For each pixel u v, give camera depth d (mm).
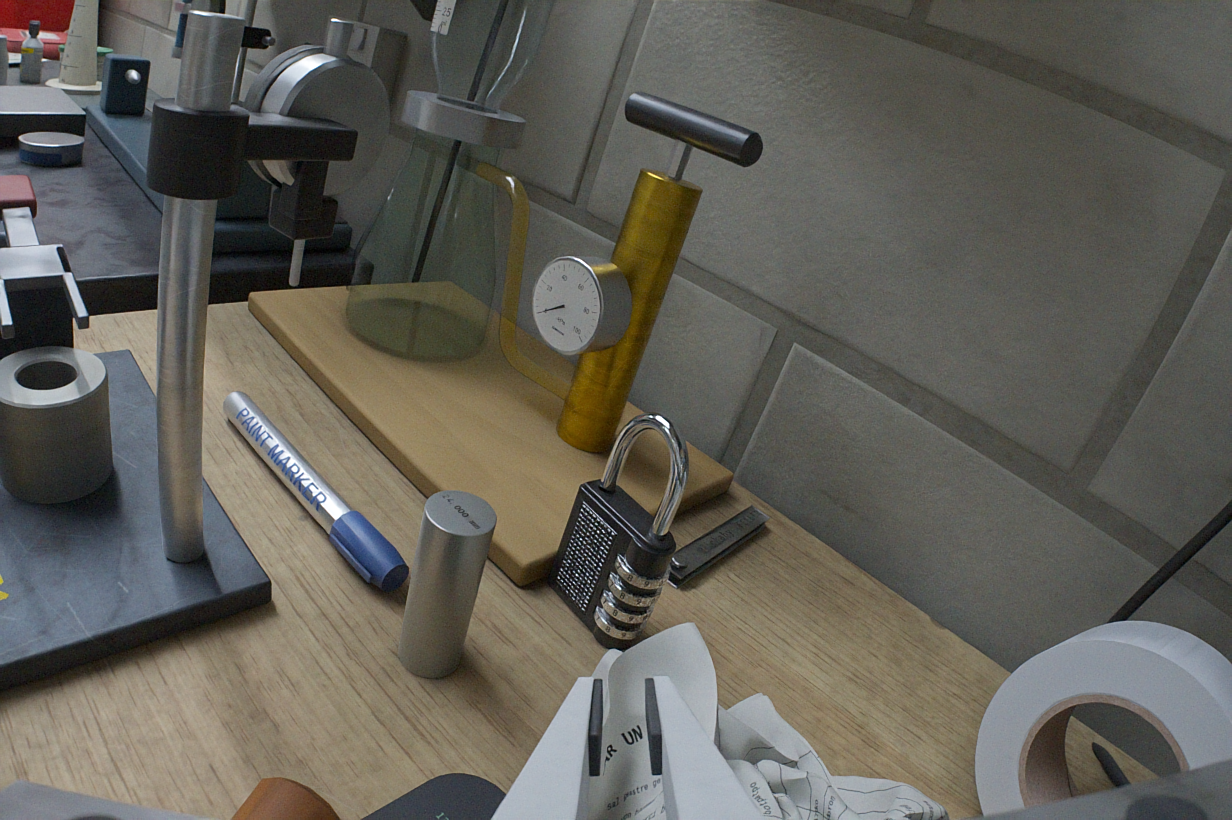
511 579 307
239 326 420
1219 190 275
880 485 422
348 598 264
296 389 381
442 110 369
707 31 437
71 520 224
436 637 234
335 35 222
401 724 223
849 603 374
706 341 482
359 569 269
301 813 152
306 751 200
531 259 572
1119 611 311
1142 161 296
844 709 298
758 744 211
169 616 210
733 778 94
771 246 440
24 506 218
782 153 423
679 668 198
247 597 235
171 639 214
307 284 552
